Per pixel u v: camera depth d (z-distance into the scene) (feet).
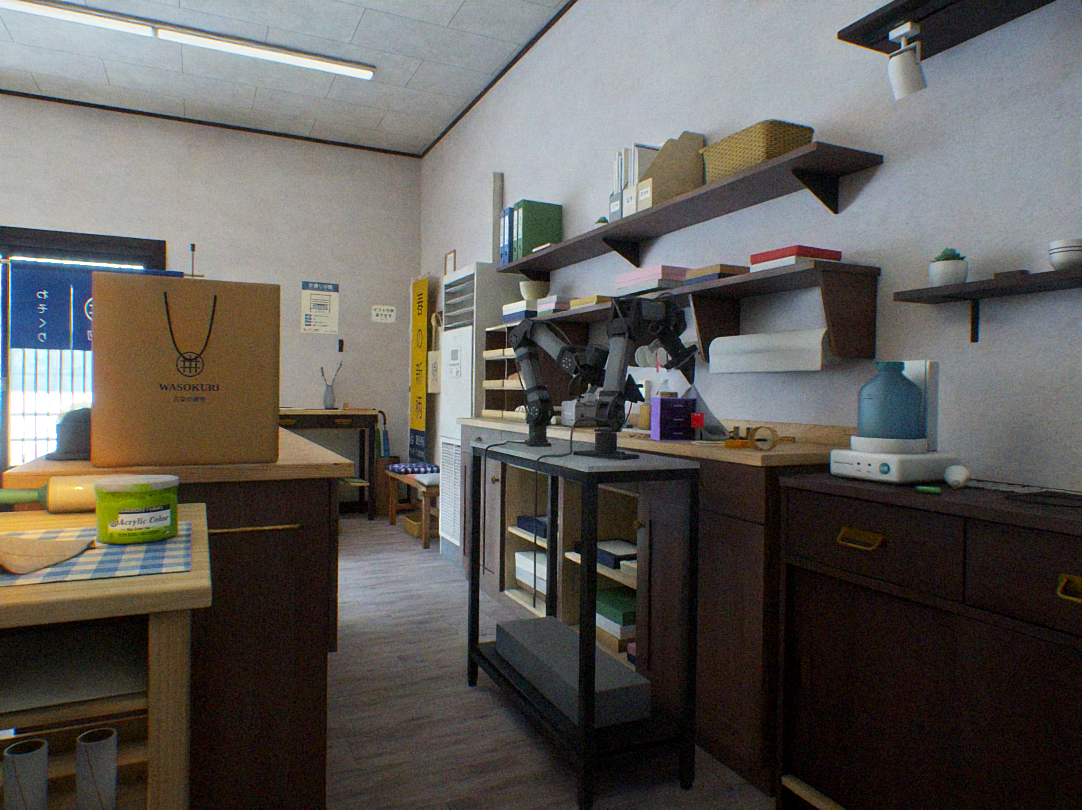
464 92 16.386
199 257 18.409
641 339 9.902
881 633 5.175
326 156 19.700
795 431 7.677
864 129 6.972
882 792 5.158
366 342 20.250
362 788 6.244
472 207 16.945
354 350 20.113
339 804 5.999
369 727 7.371
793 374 7.779
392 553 15.201
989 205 5.864
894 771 5.070
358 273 20.123
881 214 6.792
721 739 6.584
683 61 9.591
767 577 6.136
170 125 18.077
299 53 14.453
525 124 14.225
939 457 5.466
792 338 7.089
